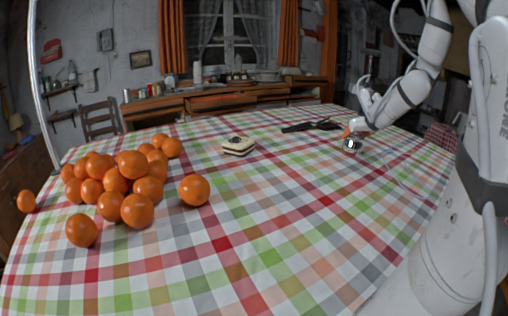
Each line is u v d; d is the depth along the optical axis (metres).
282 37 2.186
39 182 1.144
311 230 0.329
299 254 0.285
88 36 1.301
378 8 2.680
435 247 0.079
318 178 0.475
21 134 1.095
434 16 0.189
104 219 0.312
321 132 0.762
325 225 0.336
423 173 0.462
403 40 2.940
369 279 0.223
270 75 1.833
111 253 0.270
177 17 1.587
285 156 0.583
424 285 0.077
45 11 0.888
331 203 0.390
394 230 0.298
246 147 0.566
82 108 1.507
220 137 0.724
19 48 0.876
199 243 0.310
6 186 0.666
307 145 0.651
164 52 1.726
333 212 0.365
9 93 0.972
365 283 0.219
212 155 0.597
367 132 0.559
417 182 0.425
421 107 2.492
